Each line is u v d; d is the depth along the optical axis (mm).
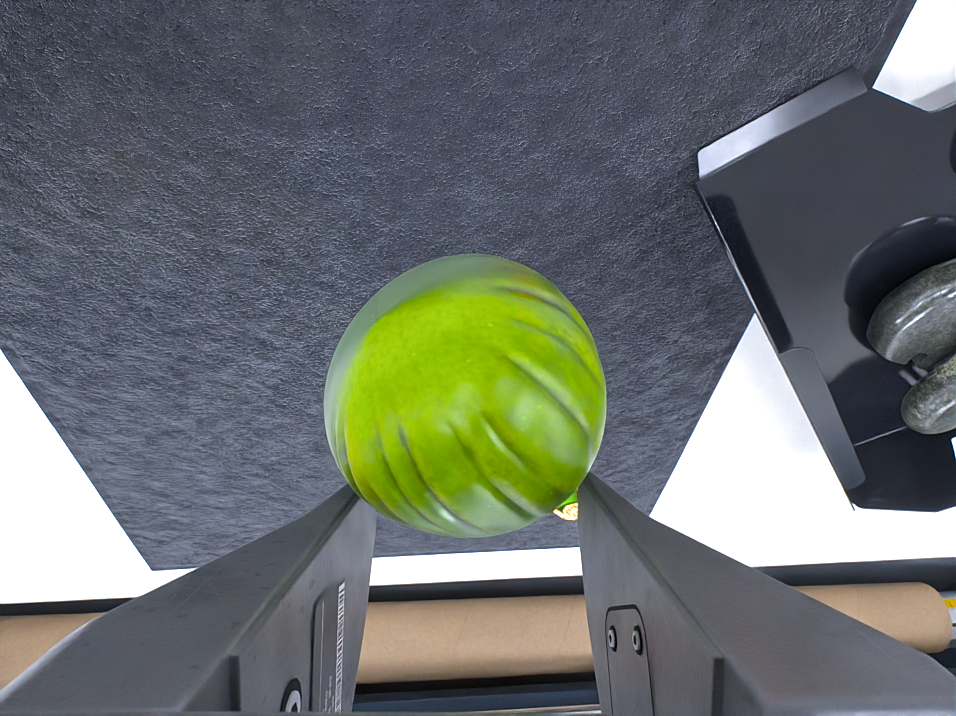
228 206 316
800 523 632
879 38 282
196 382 407
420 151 303
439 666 749
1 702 60
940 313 367
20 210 309
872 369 453
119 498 495
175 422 434
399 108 287
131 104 276
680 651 78
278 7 253
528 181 320
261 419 439
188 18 254
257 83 274
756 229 344
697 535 632
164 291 352
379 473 104
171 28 256
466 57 273
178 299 357
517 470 101
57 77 266
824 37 280
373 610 766
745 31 275
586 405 107
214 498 506
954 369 394
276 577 86
